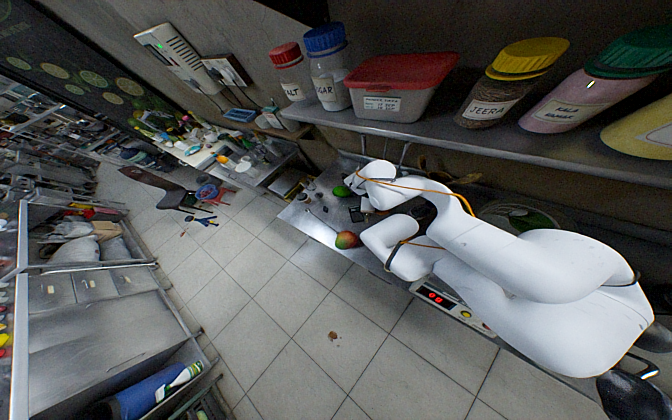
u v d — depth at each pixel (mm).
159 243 2074
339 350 1144
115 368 957
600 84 188
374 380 1032
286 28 427
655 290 432
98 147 2526
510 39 268
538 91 309
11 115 2056
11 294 1035
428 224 656
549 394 857
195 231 2032
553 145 255
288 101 723
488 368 949
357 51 396
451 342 1036
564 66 267
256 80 693
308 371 1127
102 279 1413
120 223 2280
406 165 747
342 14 343
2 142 3394
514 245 183
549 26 239
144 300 1440
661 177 203
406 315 1154
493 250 188
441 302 495
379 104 332
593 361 154
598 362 153
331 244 709
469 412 888
